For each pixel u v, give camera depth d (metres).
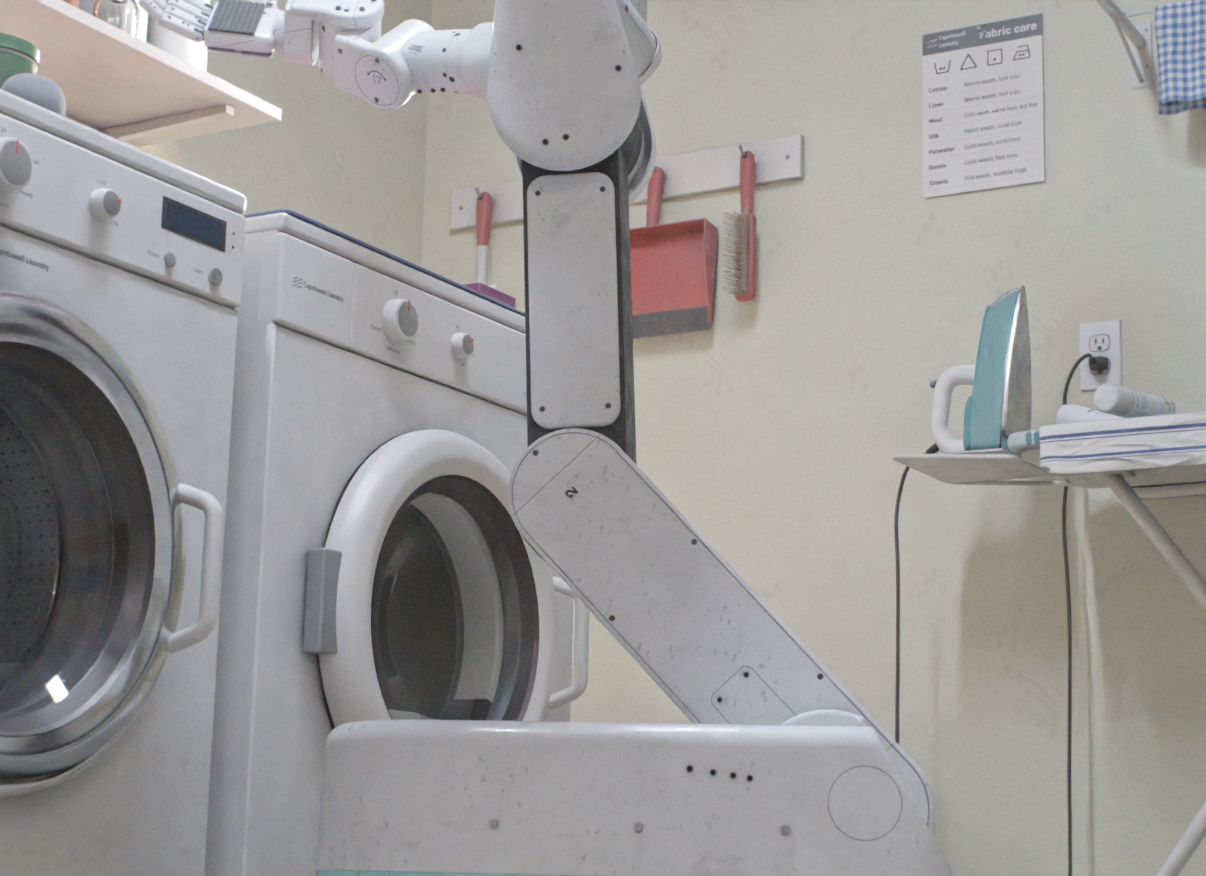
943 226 3.766
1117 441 3.118
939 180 3.781
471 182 4.296
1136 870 3.398
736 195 3.986
